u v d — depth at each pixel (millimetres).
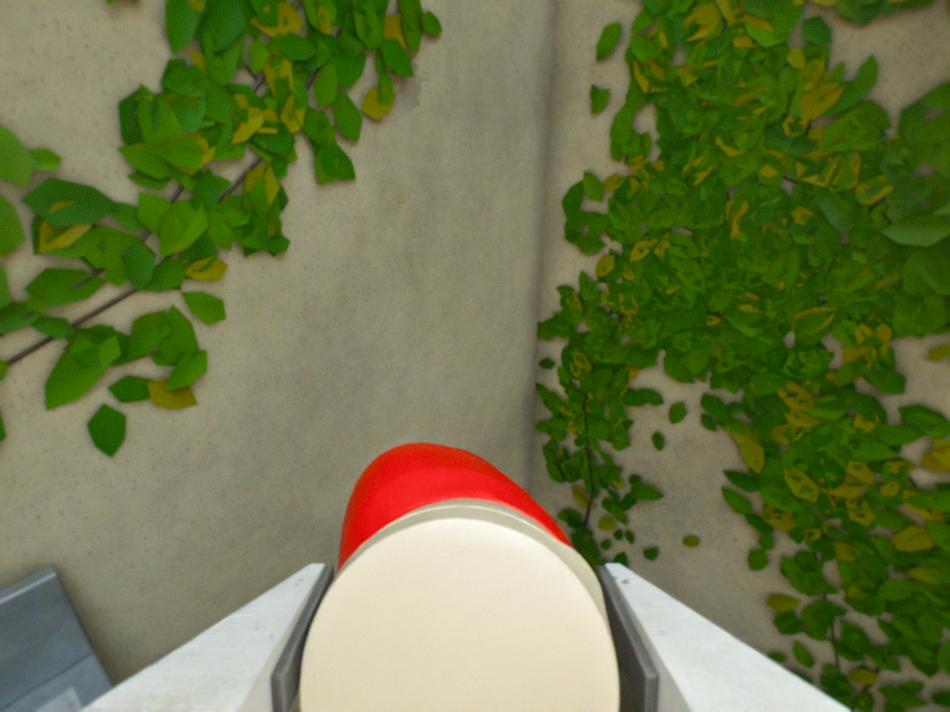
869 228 535
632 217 690
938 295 517
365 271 563
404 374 654
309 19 435
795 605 730
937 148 484
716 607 820
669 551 843
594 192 715
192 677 76
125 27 352
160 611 494
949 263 503
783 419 655
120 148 364
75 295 370
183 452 467
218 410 481
